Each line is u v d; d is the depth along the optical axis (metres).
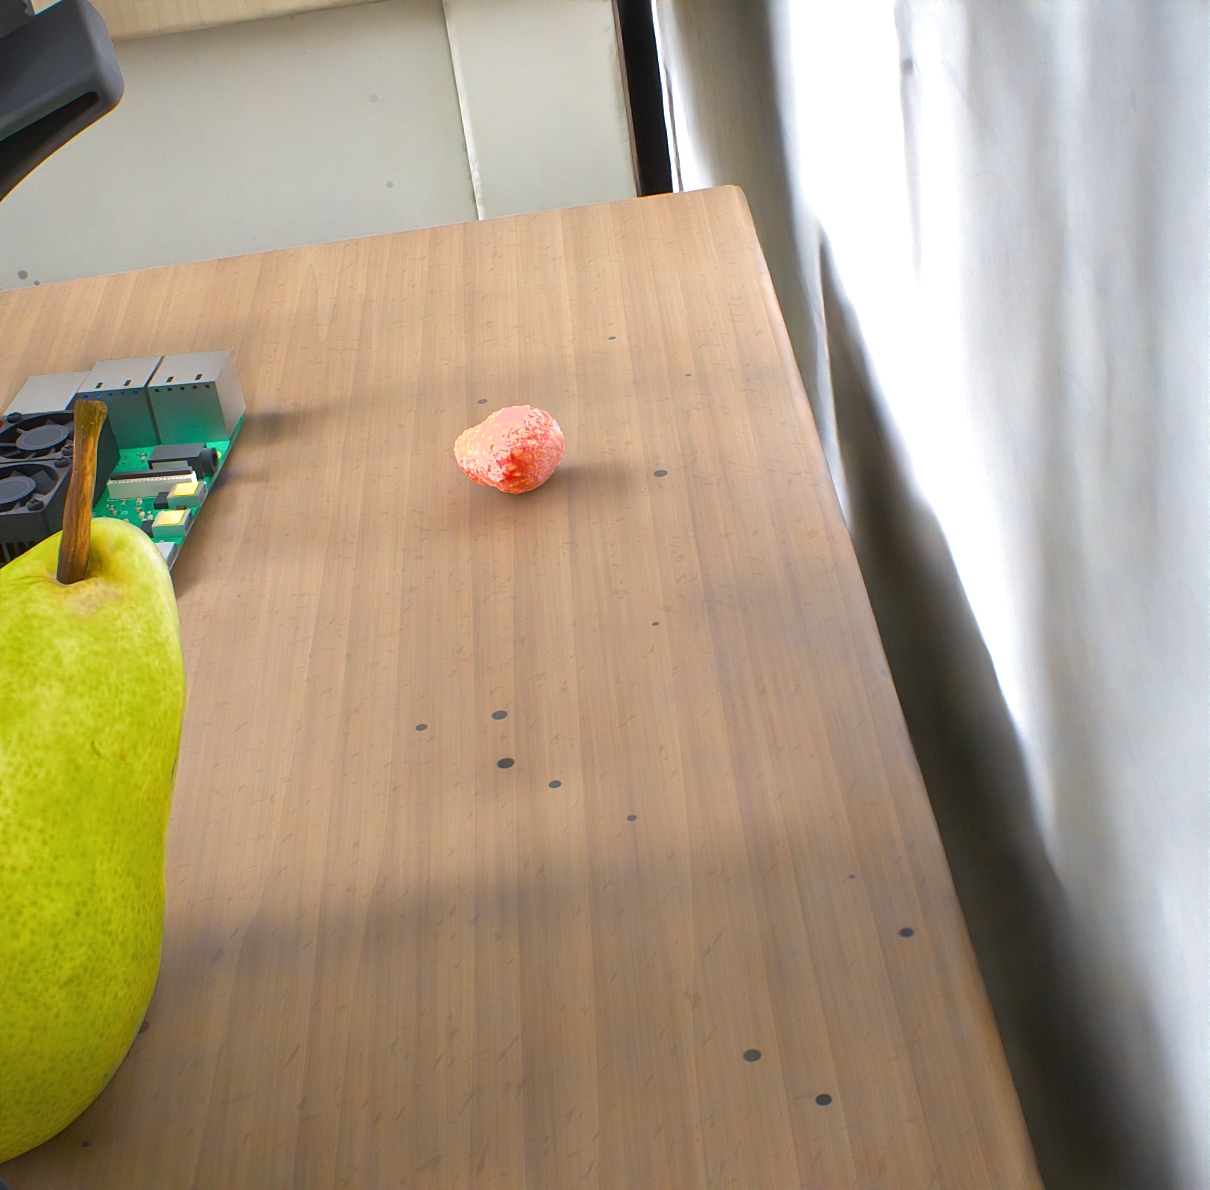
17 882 0.307
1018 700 0.406
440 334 0.580
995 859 0.464
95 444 0.318
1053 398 0.334
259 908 0.385
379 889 0.386
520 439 0.487
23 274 0.713
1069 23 0.286
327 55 0.682
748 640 0.438
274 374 0.572
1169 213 0.250
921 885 0.368
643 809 0.396
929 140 0.417
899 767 0.397
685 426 0.518
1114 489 0.300
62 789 0.313
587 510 0.490
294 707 0.438
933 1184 0.312
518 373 0.554
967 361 0.410
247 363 0.580
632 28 2.156
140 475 0.516
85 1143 0.341
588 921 0.372
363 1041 0.353
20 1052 0.309
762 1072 0.336
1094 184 0.286
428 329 0.583
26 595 0.321
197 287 0.629
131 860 0.322
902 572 0.561
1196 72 0.231
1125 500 0.294
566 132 0.683
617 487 0.498
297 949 0.375
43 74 0.374
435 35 0.681
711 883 0.376
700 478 0.496
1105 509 0.308
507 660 0.443
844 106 0.542
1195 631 0.266
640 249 0.611
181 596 0.481
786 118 0.698
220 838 0.404
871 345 0.558
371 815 0.405
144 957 0.328
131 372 0.541
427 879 0.387
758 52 0.765
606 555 0.473
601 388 0.541
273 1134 0.338
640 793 0.400
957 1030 0.338
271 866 0.395
